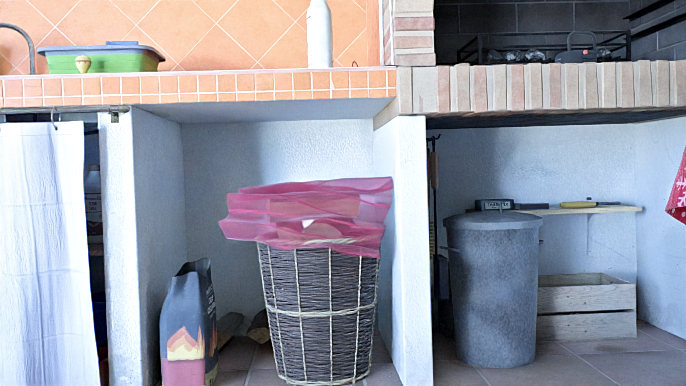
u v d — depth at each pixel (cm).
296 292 199.8
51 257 180.3
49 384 181.5
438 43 253.3
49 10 251.8
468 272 208.8
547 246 264.6
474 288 207.9
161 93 182.4
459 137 261.7
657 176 248.0
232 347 242.8
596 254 265.6
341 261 189.4
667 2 228.9
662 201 245.0
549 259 264.7
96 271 256.1
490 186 262.8
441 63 253.6
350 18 257.4
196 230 257.6
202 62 255.1
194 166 256.9
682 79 185.0
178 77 182.5
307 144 258.8
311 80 184.3
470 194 262.5
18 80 180.3
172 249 230.7
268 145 258.1
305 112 224.4
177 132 246.4
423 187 188.0
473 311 209.0
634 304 236.1
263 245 197.8
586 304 235.2
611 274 266.1
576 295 235.0
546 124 252.6
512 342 206.7
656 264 250.8
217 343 210.6
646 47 245.0
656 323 252.3
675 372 197.7
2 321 177.0
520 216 207.6
